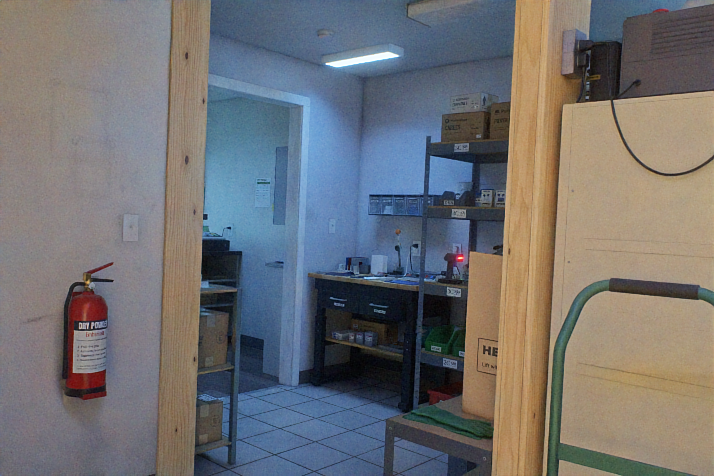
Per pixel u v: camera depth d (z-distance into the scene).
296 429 3.844
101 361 2.467
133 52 2.670
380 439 3.734
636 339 1.541
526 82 1.662
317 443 3.620
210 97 6.408
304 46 4.346
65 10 2.454
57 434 2.522
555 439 1.372
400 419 1.990
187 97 2.851
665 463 1.496
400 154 4.973
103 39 2.571
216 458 3.332
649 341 1.521
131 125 2.681
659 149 1.508
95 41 2.548
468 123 3.909
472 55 4.385
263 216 6.073
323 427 3.903
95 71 2.554
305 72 4.749
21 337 2.401
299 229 4.770
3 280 2.343
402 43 4.167
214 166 6.601
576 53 1.672
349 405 4.391
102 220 2.610
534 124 1.646
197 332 2.960
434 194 4.599
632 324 1.548
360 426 3.954
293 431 3.806
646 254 1.527
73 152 2.507
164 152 2.803
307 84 4.770
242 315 6.280
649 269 1.522
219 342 3.231
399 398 4.619
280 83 4.575
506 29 3.774
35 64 2.384
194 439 2.981
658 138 1.510
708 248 1.436
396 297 4.317
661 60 1.544
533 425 1.685
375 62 4.697
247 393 4.566
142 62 2.702
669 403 1.491
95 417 2.635
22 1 2.338
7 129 2.325
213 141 6.615
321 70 4.870
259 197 6.109
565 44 1.680
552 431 1.375
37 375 2.452
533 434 1.688
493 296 2.020
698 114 1.453
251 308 6.187
